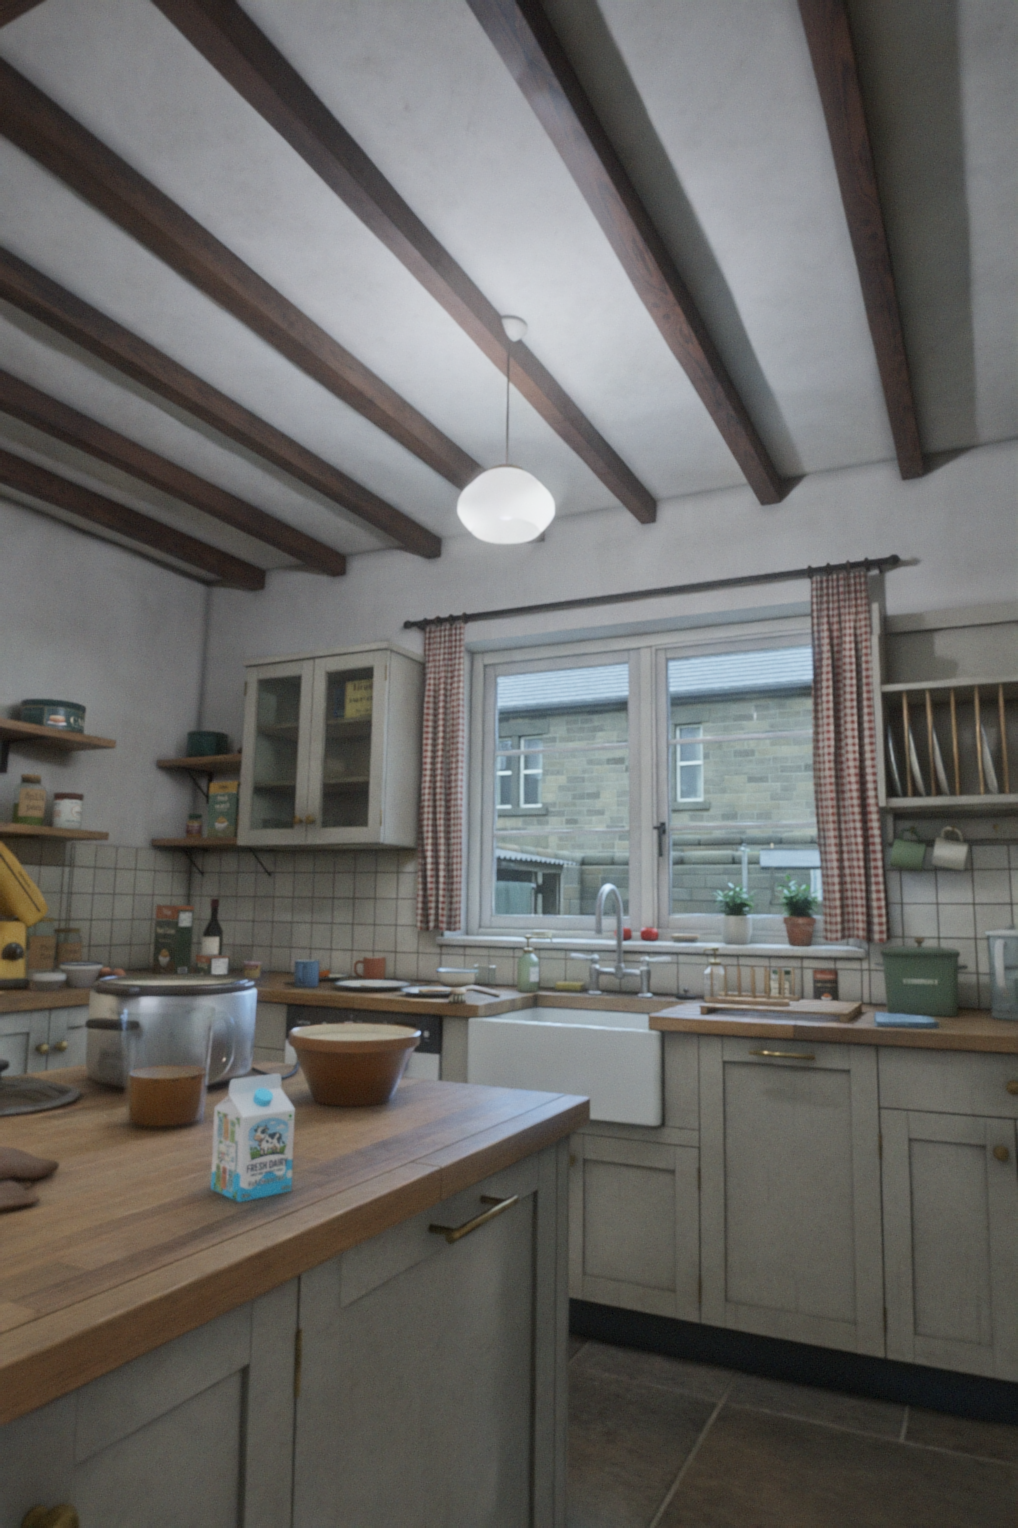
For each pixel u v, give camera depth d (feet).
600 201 6.167
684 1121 8.369
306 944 12.799
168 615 13.837
